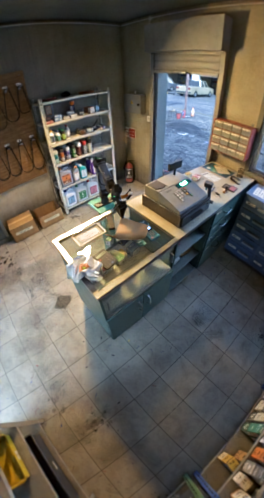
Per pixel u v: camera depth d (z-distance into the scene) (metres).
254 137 1.754
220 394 1.369
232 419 1.201
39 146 2.427
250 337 1.701
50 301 2.096
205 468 0.904
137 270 1.215
